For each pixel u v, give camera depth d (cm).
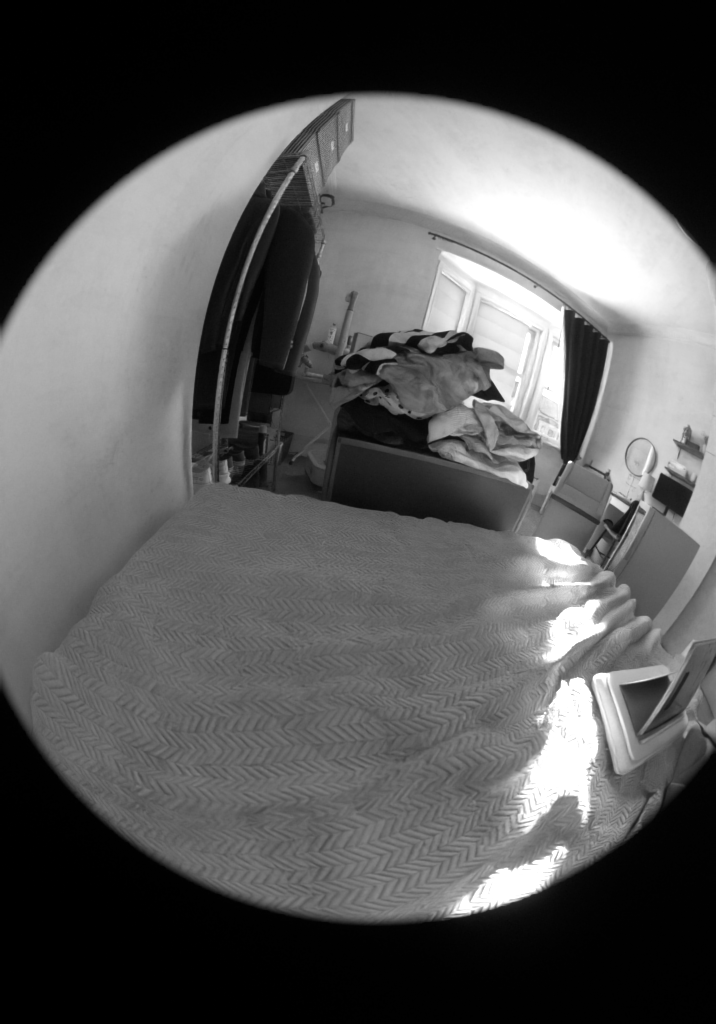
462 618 40.0
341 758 18.7
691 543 62.1
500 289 220.0
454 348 68.2
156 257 20.1
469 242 167.1
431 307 213.2
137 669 16.7
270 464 174.1
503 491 92.9
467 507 94.7
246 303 56.7
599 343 213.1
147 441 45.7
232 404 88.6
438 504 93.1
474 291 230.3
